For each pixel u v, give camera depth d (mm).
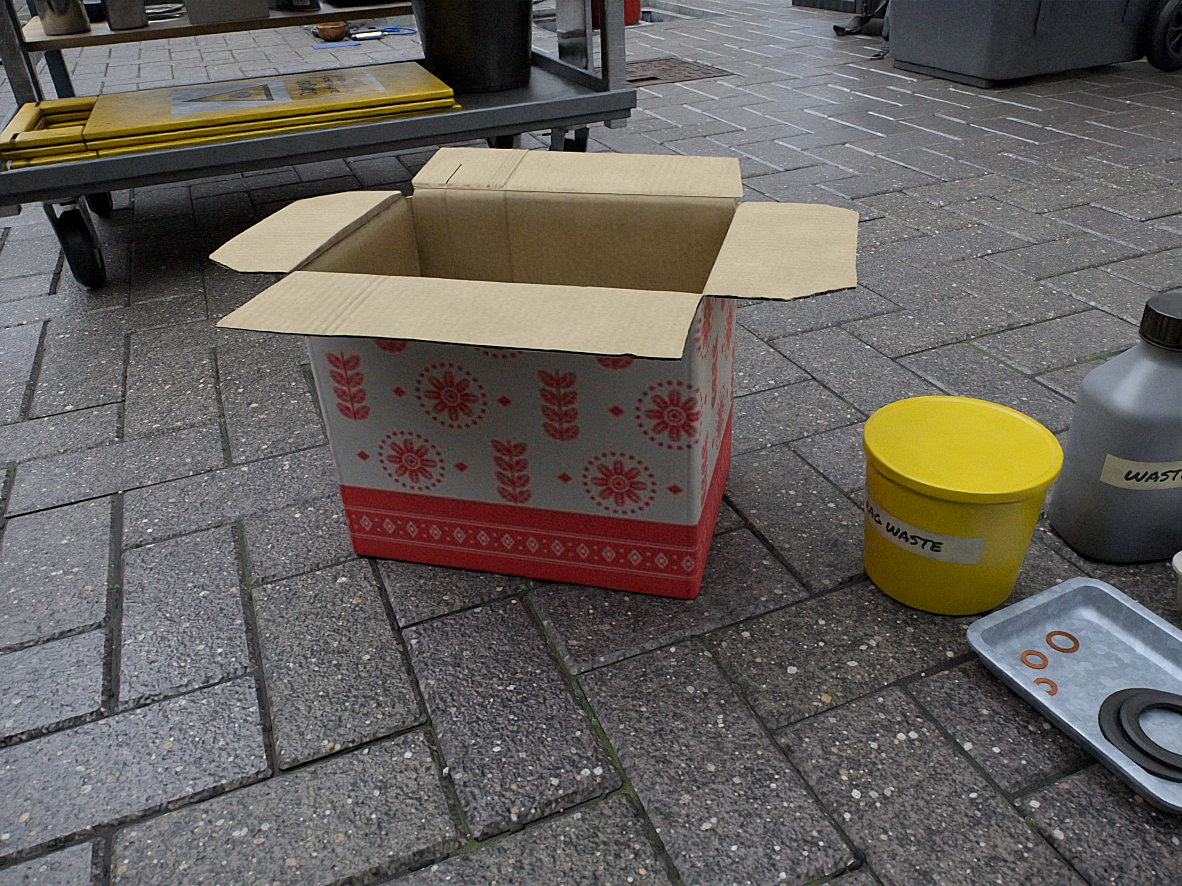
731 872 524
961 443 672
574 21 1586
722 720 616
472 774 587
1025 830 537
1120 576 718
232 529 826
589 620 703
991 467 644
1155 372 665
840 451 889
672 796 568
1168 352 659
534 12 3881
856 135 1893
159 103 1377
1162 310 655
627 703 632
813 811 555
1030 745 588
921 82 2300
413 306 586
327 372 689
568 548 718
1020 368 1016
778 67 2555
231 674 675
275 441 954
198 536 819
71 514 858
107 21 1728
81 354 1158
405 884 526
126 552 804
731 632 687
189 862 545
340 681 662
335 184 1764
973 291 1196
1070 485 735
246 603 742
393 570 766
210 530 826
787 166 1723
